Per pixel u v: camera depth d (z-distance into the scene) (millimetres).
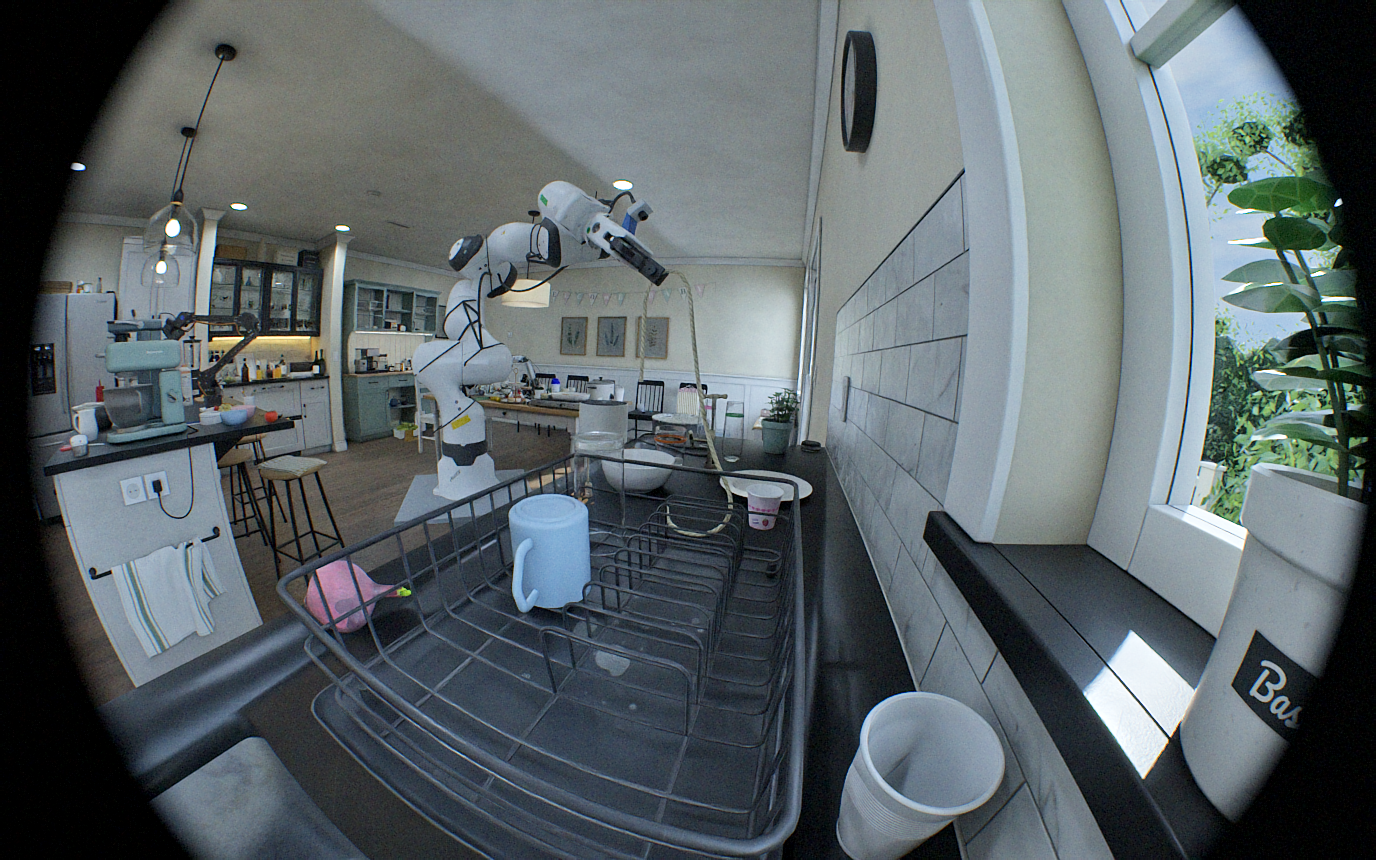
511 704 225
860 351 776
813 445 1203
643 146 2093
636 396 5224
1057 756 87
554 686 223
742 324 4889
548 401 2908
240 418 809
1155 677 69
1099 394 185
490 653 274
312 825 119
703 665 298
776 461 1058
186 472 578
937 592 275
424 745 165
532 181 2531
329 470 2750
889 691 259
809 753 206
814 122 1677
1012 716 131
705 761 198
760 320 4827
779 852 124
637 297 5173
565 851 111
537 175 2435
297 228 2475
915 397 408
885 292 572
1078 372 188
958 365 294
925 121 342
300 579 1251
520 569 290
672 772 173
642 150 2145
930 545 268
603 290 5279
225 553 699
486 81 1294
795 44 1120
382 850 84
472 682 236
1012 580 168
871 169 672
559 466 3846
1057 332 190
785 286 4693
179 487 547
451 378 773
